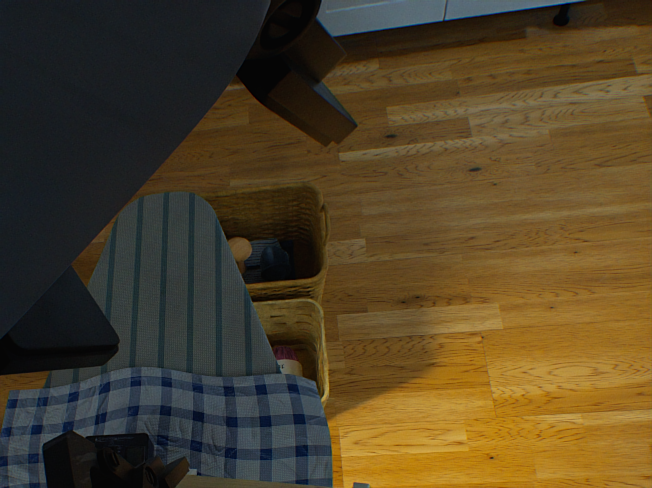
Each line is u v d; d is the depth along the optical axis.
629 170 1.699
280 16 0.103
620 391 1.479
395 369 1.587
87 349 0.164
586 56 1.868
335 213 1.795
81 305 0.172
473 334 1.590
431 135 1.847
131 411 0.668
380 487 1.481
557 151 1.758
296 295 1.549
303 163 1.881
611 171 1.707
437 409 1.531
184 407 0.660
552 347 1.545
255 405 0.647
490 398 1.521
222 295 0.706
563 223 1.670
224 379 0.665
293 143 1.917
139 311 0.716
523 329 1.575
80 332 0.164
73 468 0.265
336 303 1.685
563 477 1.426
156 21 0.067
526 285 1.619
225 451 0.634
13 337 0.144
